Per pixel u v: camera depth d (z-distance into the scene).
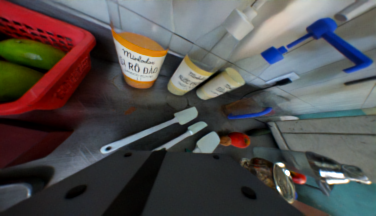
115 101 0.201
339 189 1.095
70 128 0.151
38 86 0.097
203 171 0.058
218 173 0.057
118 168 0.057
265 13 0.154
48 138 0.112
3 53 0.121
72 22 0.150
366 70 0.322
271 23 0.169
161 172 0.055
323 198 1.170
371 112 1.028
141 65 0.153
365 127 0.276
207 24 0.169
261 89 0.420
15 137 0.097
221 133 0.313
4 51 0.120
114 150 0.164
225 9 0.148
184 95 0.311
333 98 0.645
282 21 0.167
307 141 0.364
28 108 0.090
